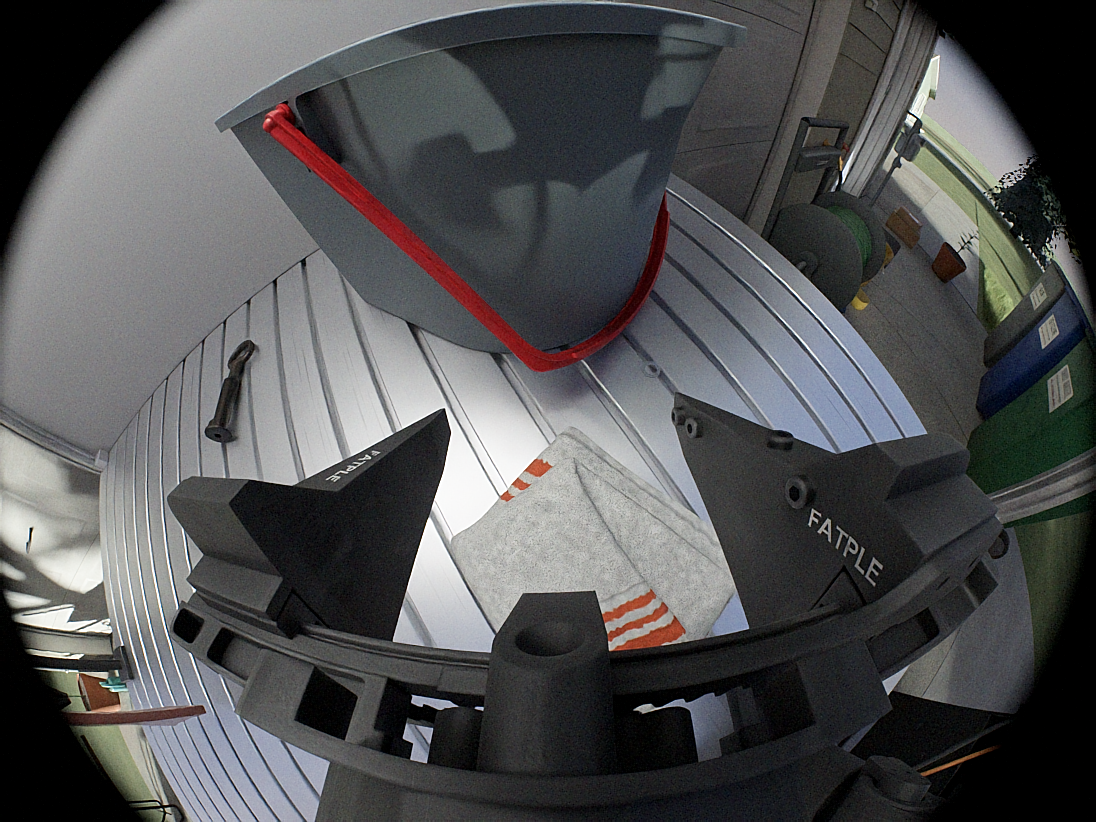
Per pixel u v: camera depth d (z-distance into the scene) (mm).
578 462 229
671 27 72
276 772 157
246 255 342
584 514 211
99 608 576
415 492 91
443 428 111
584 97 106
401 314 323
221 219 275
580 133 124
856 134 867
